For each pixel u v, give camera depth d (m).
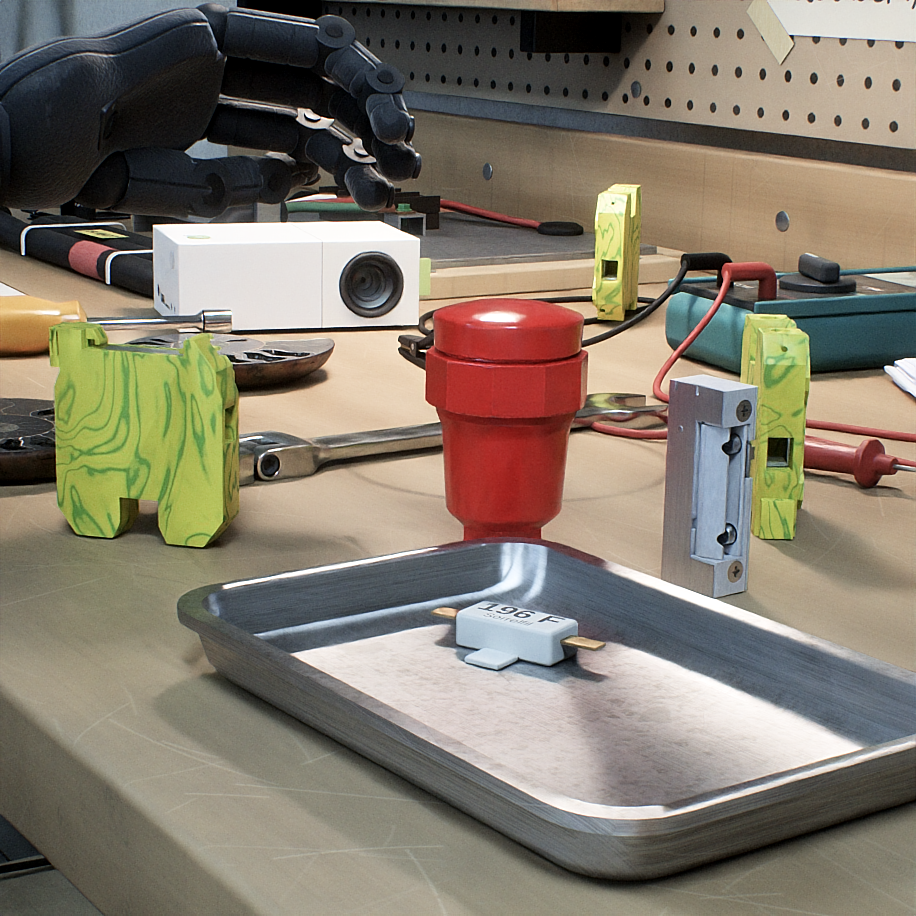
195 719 0.572
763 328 0.772
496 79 1.661
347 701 0.527
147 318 1.108
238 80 0.800
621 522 0.787
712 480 0.687
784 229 1.370
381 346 1.142
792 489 0.766
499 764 0.485
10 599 0.676
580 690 0.590
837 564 0.737
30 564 0.716
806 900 0.468
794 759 0.542
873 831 0.507
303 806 0.515
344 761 0.544
